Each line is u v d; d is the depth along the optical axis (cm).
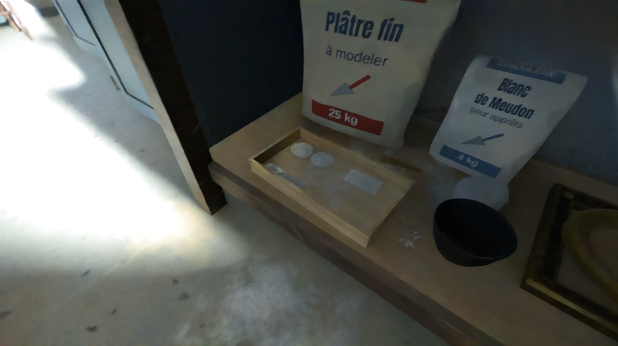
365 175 63.1
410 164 67.4
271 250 71.6
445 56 77.1
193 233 76.3
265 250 71.7
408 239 52.1
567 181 61.6
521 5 61.5
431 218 55.5
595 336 39.5
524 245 50.4
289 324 58.6
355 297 62.1
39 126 119.5
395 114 64.5
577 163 71.7
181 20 62.2
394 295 46.8
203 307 61.7
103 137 111.7
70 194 88.8
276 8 82.1
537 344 39.1
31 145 109.3
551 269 45.5
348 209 57.2
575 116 66.5
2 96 141.8
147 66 48.3
